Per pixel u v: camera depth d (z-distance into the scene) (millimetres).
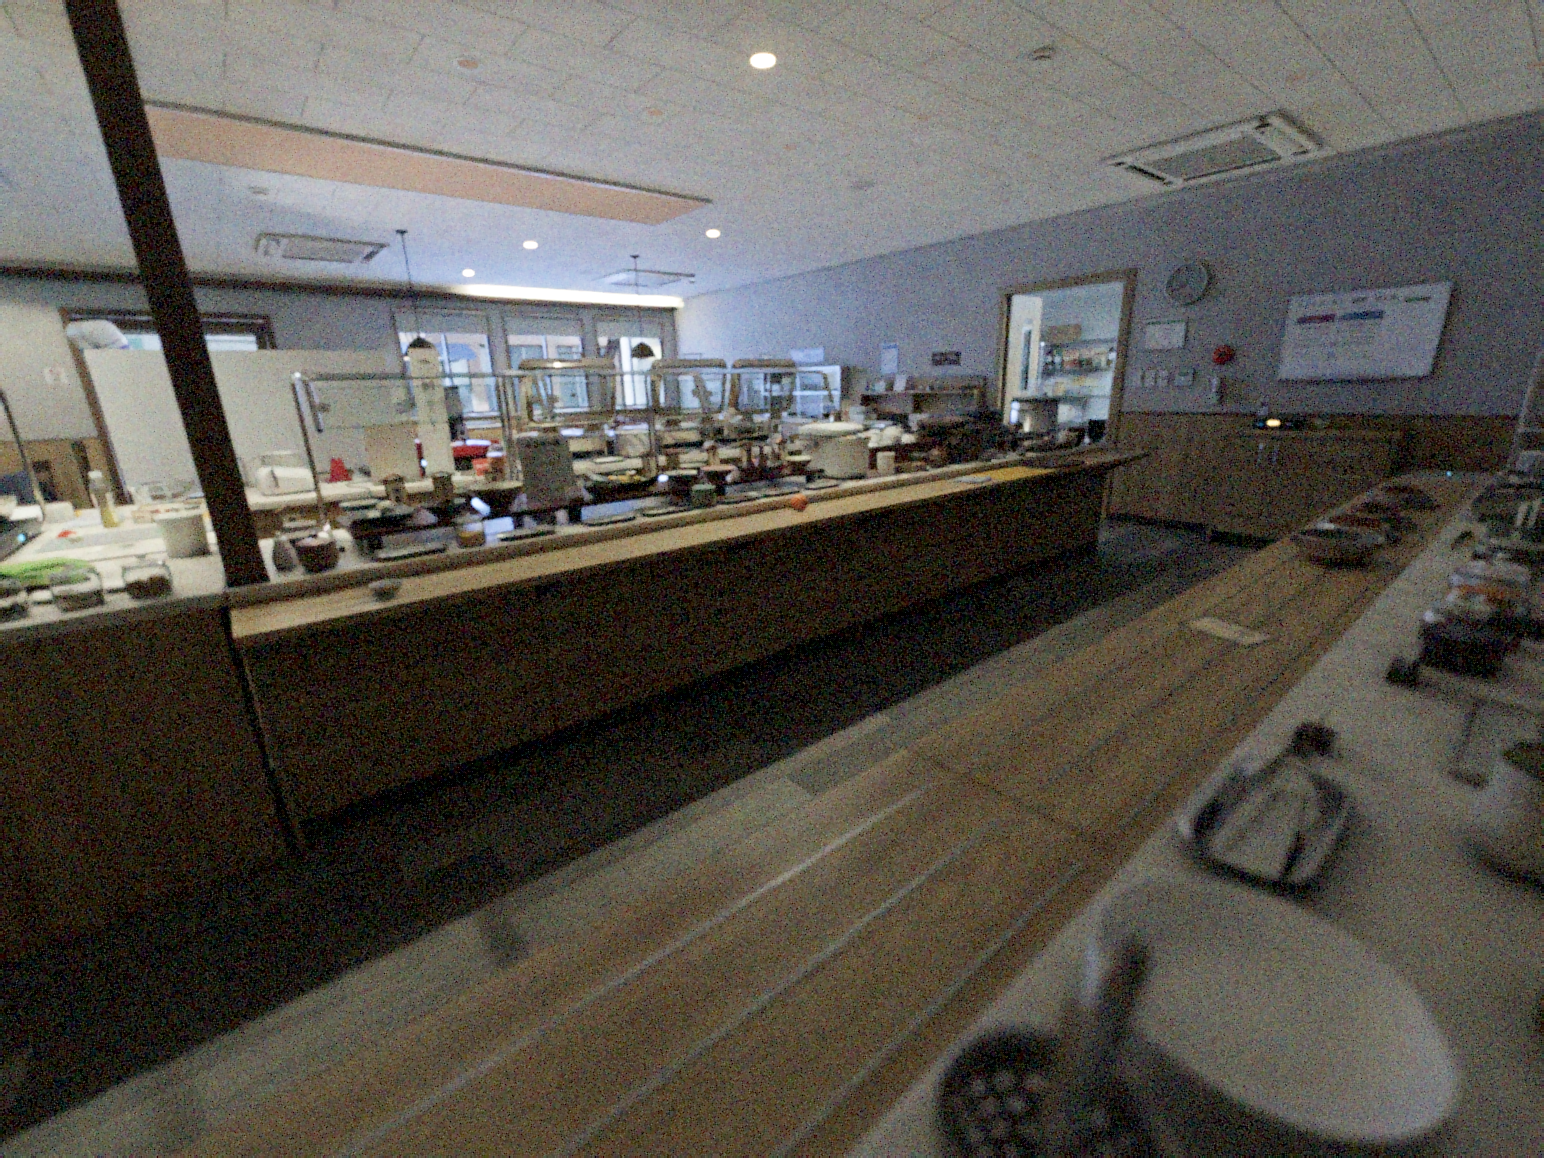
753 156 3992
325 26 2458
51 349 6428
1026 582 4188
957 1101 387
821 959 544
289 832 1986
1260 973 390
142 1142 1164
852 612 3227
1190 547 4905
